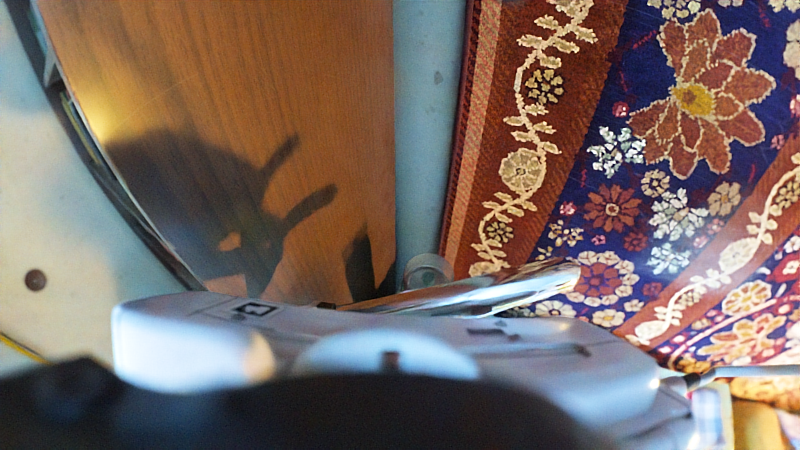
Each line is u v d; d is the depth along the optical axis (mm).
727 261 214
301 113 196
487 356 81
